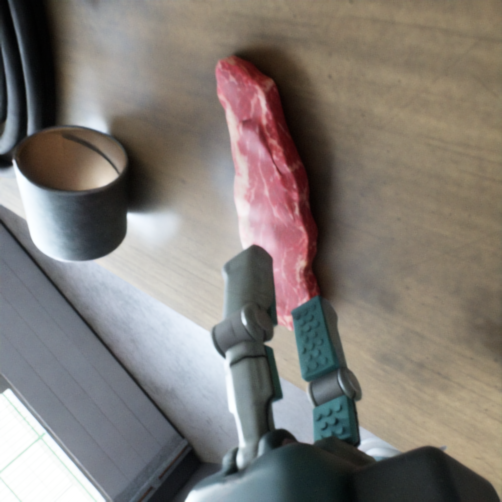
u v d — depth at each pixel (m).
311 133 0.168
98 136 0.255
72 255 0.255
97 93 0.240
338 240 0.190
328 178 0.175
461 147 0.137
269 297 0.134
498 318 0.162
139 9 0.188
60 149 0.258
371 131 0.153
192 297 0.301
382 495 0.081
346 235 0.185
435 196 0.151
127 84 0.220
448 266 0.163
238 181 0.195
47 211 0.227
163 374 2.454
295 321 0.171
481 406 0.191
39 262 2.753
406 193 0.157
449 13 0.120
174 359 2.227
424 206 0.156
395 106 0.143
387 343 0.206
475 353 0.177
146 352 2.430
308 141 0.171
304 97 0.162
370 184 0.164
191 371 2.173
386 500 0.080
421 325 0.187
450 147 0.139
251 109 0.169
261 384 0.109
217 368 1.964
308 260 0.196
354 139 0.158
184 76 0.193
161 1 0.178
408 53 0.132
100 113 0.249
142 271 0.327
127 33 0.201
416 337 0.192
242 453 0.101
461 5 0.117
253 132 0.173
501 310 0.159
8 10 0.231
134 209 0.284
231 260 0.150
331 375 0.149
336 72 0.149
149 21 0.188
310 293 0.207
